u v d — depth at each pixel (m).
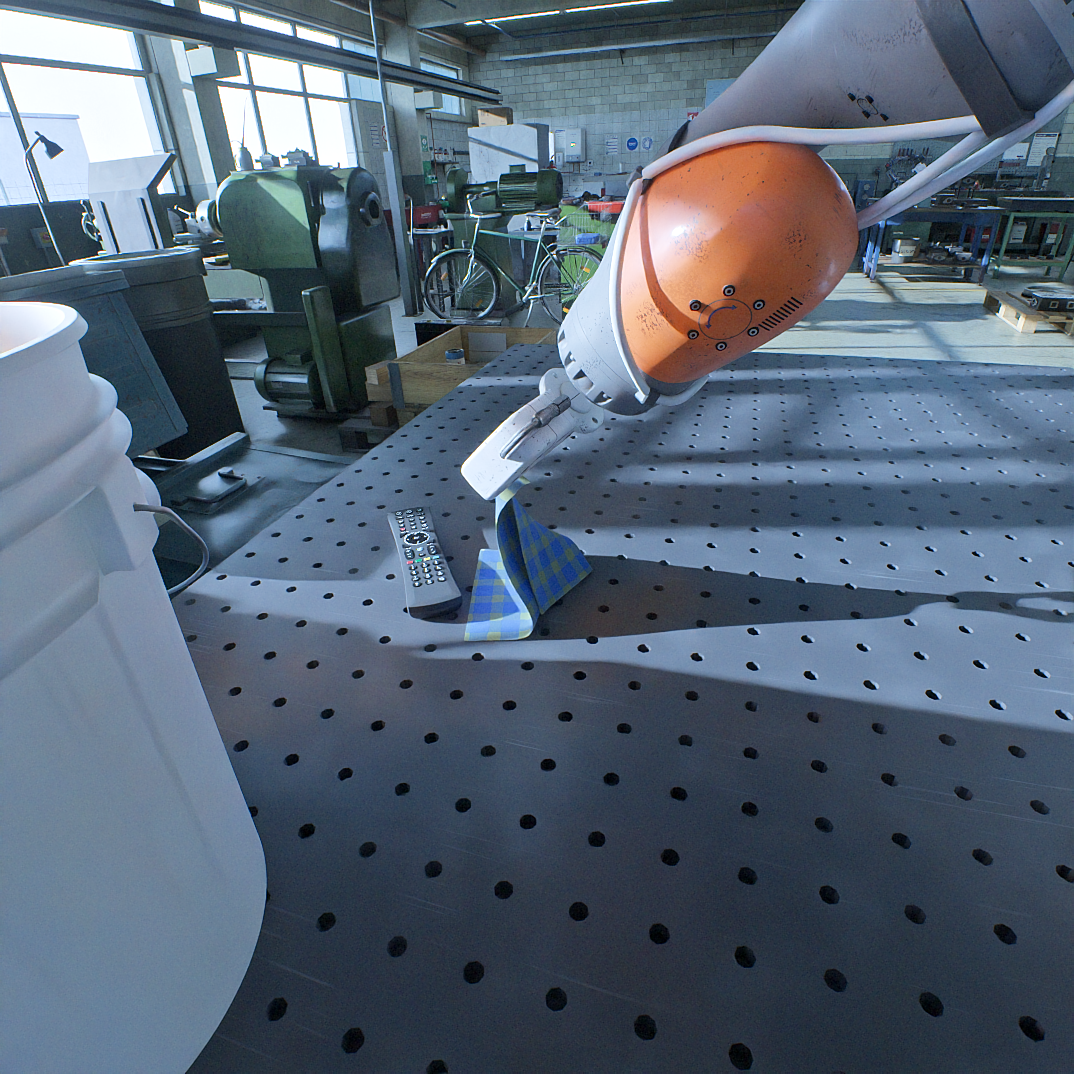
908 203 0.338
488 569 0.712
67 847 0.228
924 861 0.393
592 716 0.517
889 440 0.996
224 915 0.330
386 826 0.435
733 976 0.342
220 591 0.700
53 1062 0.242
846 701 0.517
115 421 0.285
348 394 3.487
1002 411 1.093
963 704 0.507
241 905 0.350
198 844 0.306
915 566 0.684
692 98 9.527
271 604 0.674
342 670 0.578
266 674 0.577
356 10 6.952
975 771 0.450
